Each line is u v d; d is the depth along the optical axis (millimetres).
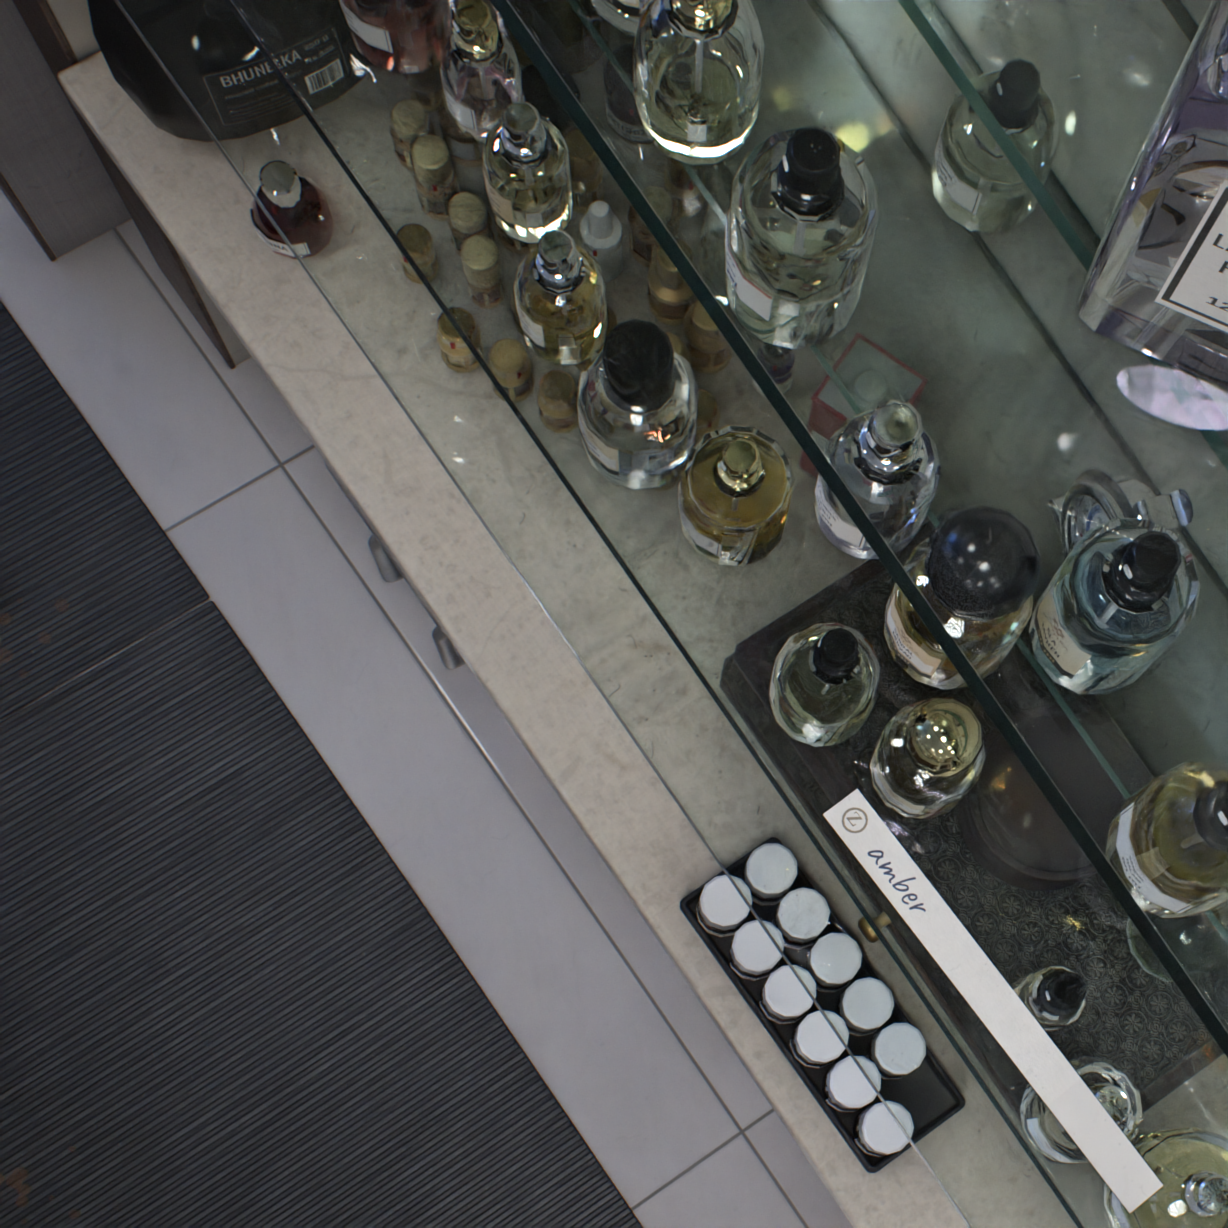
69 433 1806
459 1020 1776
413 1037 1768
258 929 1765
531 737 1317
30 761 1761
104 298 1832
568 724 1322
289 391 1329
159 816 1768
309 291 1341
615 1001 1800
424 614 1828
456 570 1327
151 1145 1728
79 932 1745
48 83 1618
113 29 1231
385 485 1329
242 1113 1741
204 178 1343
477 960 1789
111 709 1776
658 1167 1784
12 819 1752
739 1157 1794
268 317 1335
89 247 1837
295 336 1335
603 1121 1783
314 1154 1744
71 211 1782
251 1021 1753
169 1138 1730
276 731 1791
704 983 1309
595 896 1811
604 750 1322
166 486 1814
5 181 1692
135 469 1813
